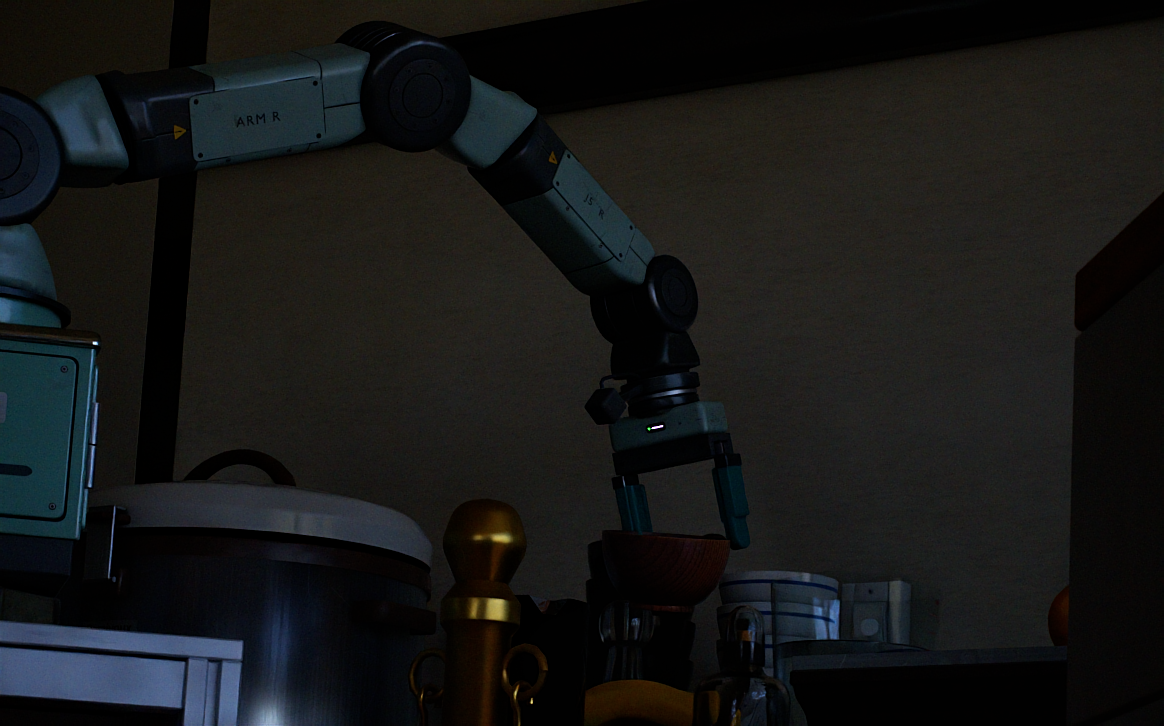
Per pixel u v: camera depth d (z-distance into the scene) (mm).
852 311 3378
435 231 3732
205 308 3919
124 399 3943
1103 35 3270
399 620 3143
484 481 3616
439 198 3738
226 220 3928
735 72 3503
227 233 3923
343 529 3153
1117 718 929
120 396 3948
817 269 3414
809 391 3389
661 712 2932
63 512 2410
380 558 3178
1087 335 997
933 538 3266
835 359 3378
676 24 3560
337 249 3814
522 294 3638
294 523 3129
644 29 3584
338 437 3754
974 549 3237
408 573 3216
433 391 3685
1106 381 970
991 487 3240
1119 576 938
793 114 3472
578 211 2784
